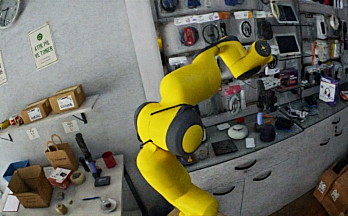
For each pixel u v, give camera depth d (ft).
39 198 3.055
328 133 4.073
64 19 3.380
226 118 4.879
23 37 3.266
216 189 3.819
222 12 3.773
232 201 4.124
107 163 4.257
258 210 4.614
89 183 3.905
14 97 3.741
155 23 3.651
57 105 3.477
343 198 3.312
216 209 1.903
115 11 3.554
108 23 3.628
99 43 3.756
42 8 3.134
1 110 3.758
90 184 3.872
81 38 3.633
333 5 3.915
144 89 4.248
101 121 4.431
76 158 4.707
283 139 3.617
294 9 3.988
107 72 4.027
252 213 4.608
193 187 2.146
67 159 4.146
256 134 4.063
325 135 4.064
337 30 4.083
